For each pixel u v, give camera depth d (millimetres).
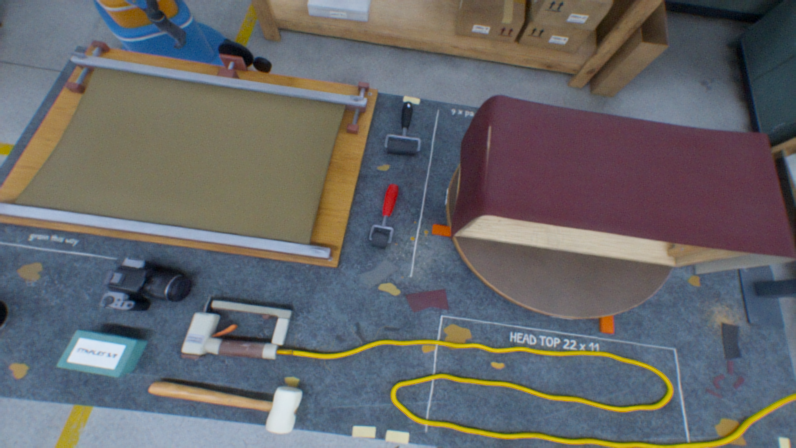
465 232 852
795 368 1725
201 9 2199
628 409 796
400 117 1024
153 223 819
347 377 783
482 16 1937
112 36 2079
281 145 921
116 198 831
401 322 832
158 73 941
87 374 748
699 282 922
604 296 843
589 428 785
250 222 836
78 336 726
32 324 773
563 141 681
